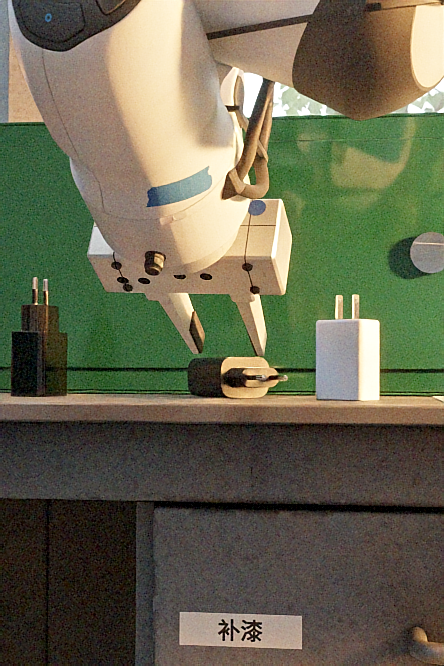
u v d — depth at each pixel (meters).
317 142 0.909
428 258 0.889
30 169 0.940
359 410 0.664
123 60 0.499
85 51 0.494
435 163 0.897
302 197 0.910
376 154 0.903
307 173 0.910
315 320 0.905
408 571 0.698
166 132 0.538
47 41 0.499
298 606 0.706
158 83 0.515
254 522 0.712
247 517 0.712
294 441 0.708
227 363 0.820
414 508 1.134
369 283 0.900
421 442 0.698
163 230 0.597
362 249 0.902
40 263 0.936
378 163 0.903
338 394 0.754
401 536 0.700
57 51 0.499
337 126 0.912
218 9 0.551
